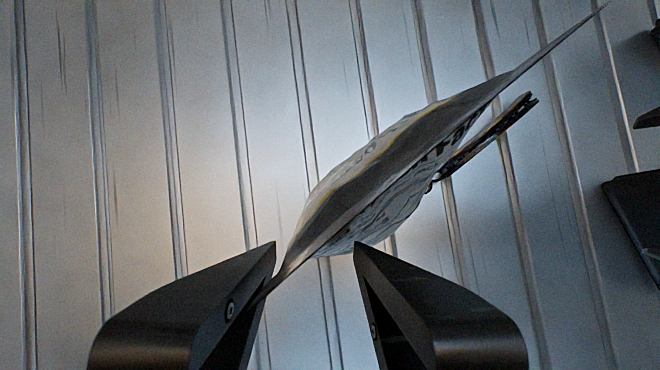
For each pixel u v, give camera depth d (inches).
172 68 11.84
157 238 11.14
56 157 11.24
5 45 11.57
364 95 12.66
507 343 2.69
